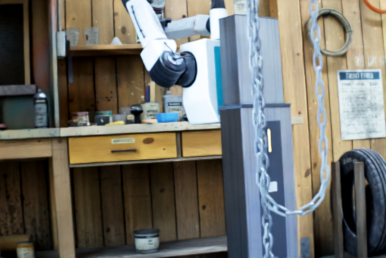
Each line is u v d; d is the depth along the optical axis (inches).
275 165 89.32
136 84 144.20
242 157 86.17
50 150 116.35
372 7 158.74
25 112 132.17
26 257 118.42
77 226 138.94
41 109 115.80
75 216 138.99
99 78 141.96
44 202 137.29
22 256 118.36
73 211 138.92
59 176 116.37
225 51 89.30
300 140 148.22
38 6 133.91
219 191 148.19
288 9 149.10
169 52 89.93
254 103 43.16
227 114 88.39
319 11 156.11
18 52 130.81
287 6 149.08
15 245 126.63
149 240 125.14
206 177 147.52
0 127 117.71
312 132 155.21
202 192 147.09
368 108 159.51
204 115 91.99
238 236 87.14
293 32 149.13
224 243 131.63
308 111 155.19
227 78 89.11
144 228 143.04
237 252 87.37
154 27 92.36
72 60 140.47
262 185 43.11
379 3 162.64
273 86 91.04
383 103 161.13
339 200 143.75
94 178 140.52
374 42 161.34
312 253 147.74
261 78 45.99
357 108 158.63
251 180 86.48
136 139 119.93
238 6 151.52
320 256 154.25
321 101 44.89
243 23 88.28
